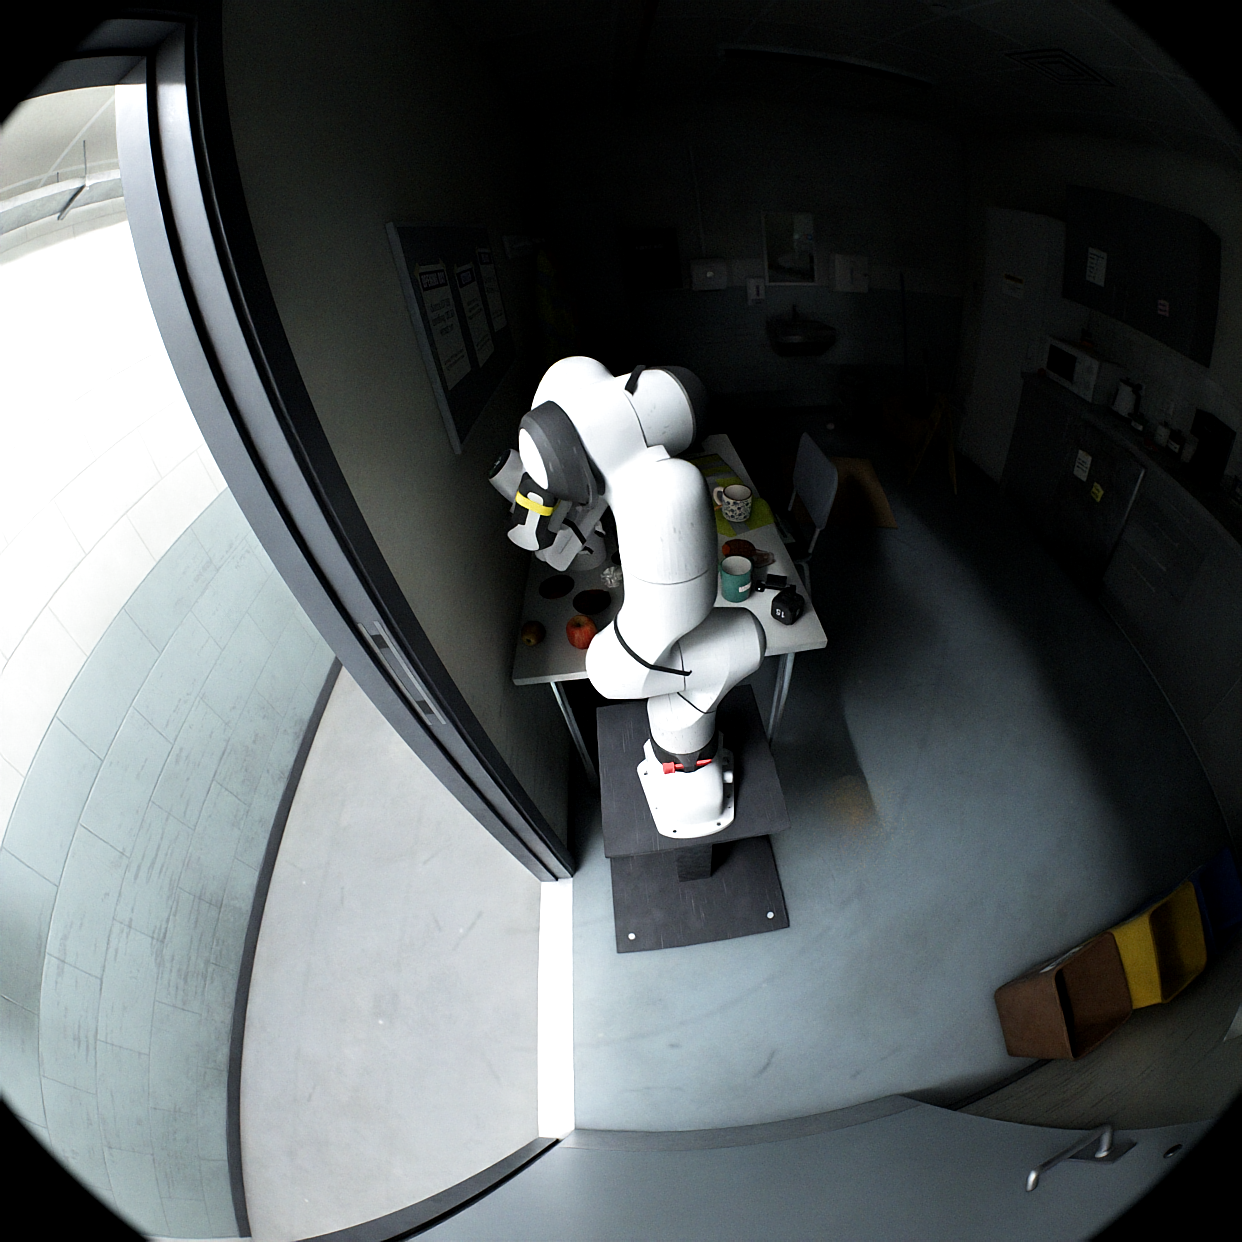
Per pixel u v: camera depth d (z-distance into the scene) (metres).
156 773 1.056
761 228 2.711
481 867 1.490
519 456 0.864
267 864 1.463
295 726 1.871
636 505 0.461
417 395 0.779
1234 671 0.828
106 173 0.373
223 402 0.373
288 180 0.341
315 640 2.122
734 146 2.264
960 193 2.224
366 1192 0.549
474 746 0.862
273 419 0.409
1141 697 1.372
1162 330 0.990
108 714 0.904
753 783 0.864
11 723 0.518
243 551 1.656
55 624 0.731
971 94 1.049
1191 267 0.601
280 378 0.399
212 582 1.465
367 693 0.710
